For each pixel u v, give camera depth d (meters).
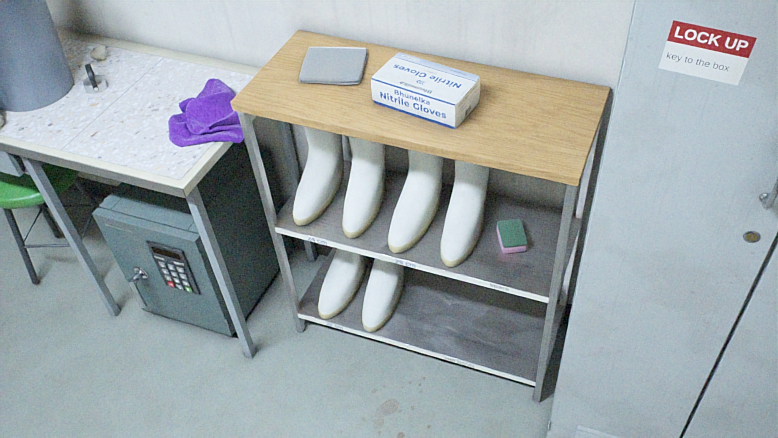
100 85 1.888
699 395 1.532
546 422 2.044
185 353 2.222
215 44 1.970
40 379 2.163
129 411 2.085
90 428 2.049
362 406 2.086
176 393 2.125
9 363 2.204
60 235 2.559
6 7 1.648
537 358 2.073
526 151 1.487
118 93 1.894
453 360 2.085
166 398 2.114
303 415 2.069
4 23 1.666
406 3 1.673
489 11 1.615
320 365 2.185
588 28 1.563
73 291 2.399
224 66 1.978
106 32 2.082
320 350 2.223
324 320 2.177
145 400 2.110
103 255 2.510
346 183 2.034
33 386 2.146
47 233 2.587
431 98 1.511
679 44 0.977
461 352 2.090
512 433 2.022
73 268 2.469
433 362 2.187
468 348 2.100
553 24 1.584
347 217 1.865
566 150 1.487
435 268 1.809
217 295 2.092
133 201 2.021
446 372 2.162
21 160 1.868
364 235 1.892
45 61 1.792
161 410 2.086
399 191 2.008
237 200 2.065
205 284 2.057
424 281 2.279
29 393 2.130
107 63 1.994
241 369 2.179
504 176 1.950
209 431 2.038
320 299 2.174
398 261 1.839
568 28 1.579
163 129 1.786
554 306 1.753
